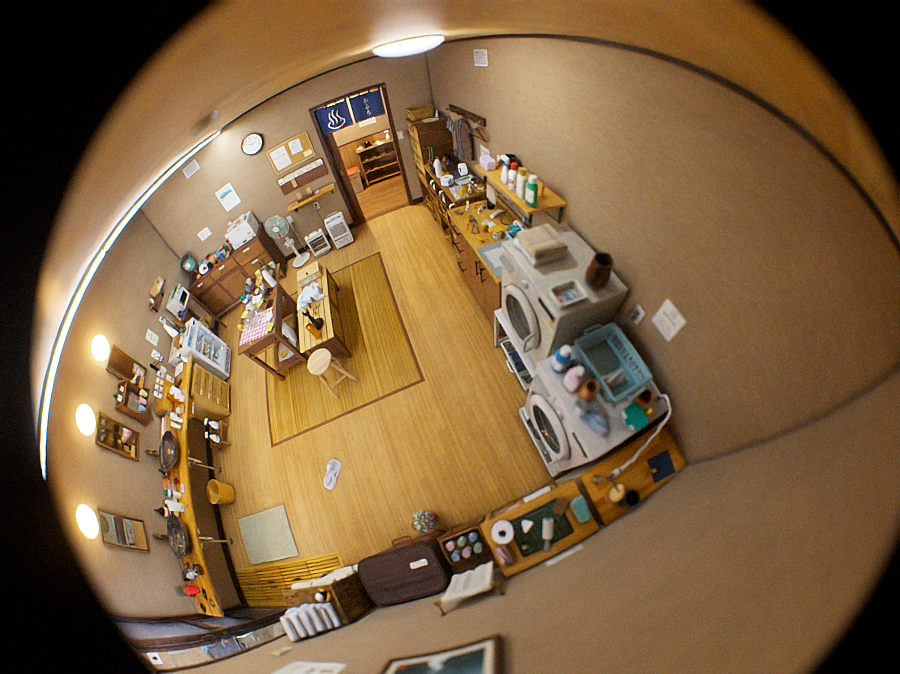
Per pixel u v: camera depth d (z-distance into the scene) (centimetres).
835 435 32.3
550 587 85.1
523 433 231.2
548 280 141.7
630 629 37.5
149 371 151.5
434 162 266.8
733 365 88.6
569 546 122.0
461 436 232.4
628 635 35.7
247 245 259.1
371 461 224.6
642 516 108.5
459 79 172.4
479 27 52.8
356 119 230.1
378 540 194.1
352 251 345.2
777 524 32.6
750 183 48.8
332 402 249.8
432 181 295.2
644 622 37.2
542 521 128.9
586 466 180.6
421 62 195.6
